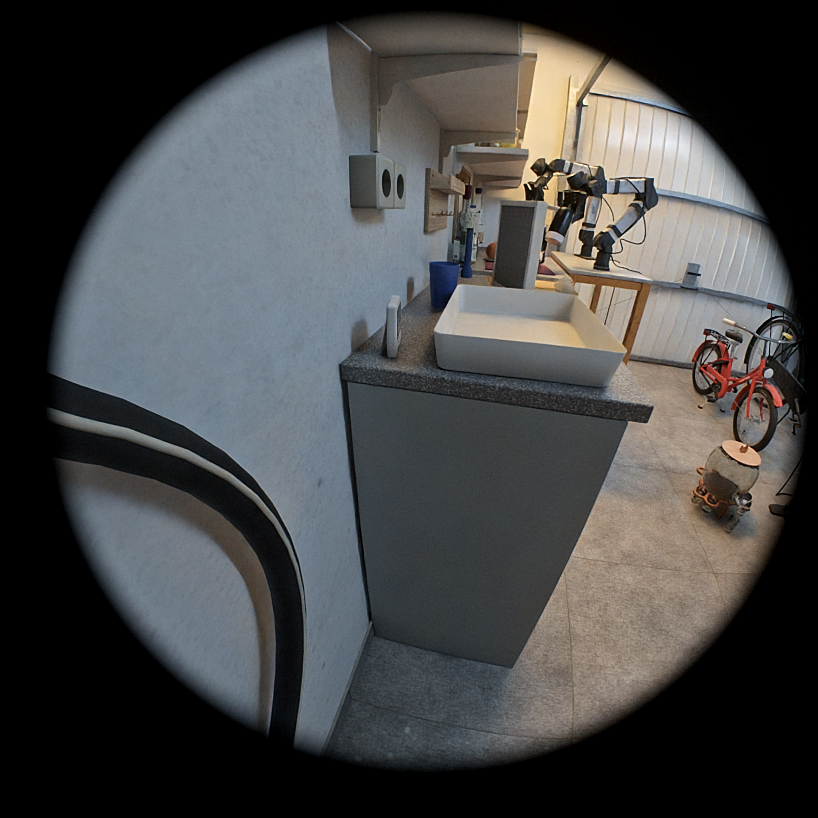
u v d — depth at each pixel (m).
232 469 0.226
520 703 0.784
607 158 2.288
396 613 0.835
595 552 1.217
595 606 1.029
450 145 0.924
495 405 0.478
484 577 0.676
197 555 0.271
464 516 0.600
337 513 0.583
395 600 0.802
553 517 0.555
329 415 0.501
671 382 2.574
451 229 1.334
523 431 0.488
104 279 0.168
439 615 0.793
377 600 0.822
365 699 0.787
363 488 0.625
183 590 0.255
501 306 0.770
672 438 1.888
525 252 0.819
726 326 2.620
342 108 0.390
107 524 0.185
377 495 0.626
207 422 0.271
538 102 2.226
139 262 0.190
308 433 0.446
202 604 0.278
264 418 0.349
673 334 2.774
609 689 0.795
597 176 1.564
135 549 0.208
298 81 0.296
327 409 0.492
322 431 0.486
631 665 0.849
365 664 0.869
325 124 0.363
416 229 0.825
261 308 0.319
